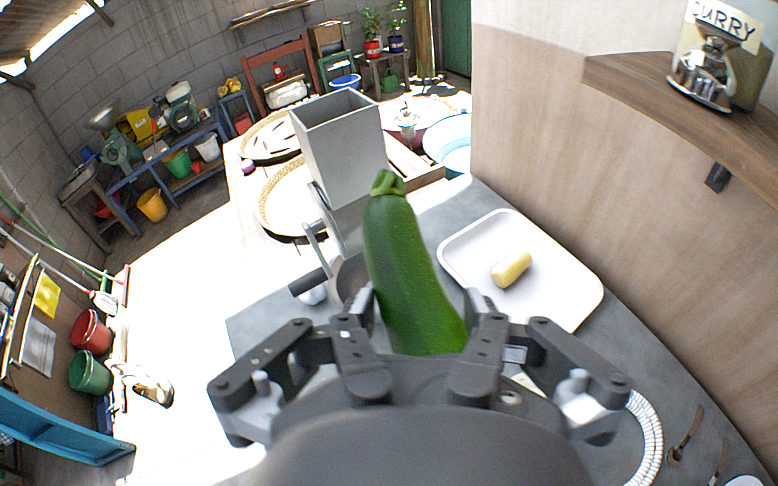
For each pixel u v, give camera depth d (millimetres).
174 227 2038
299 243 771
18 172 858
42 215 1127
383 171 184
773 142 104
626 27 254
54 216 1280
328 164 269
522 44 410
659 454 289
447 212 641
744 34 87
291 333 113
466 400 69
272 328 498
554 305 482
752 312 248
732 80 100
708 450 275
